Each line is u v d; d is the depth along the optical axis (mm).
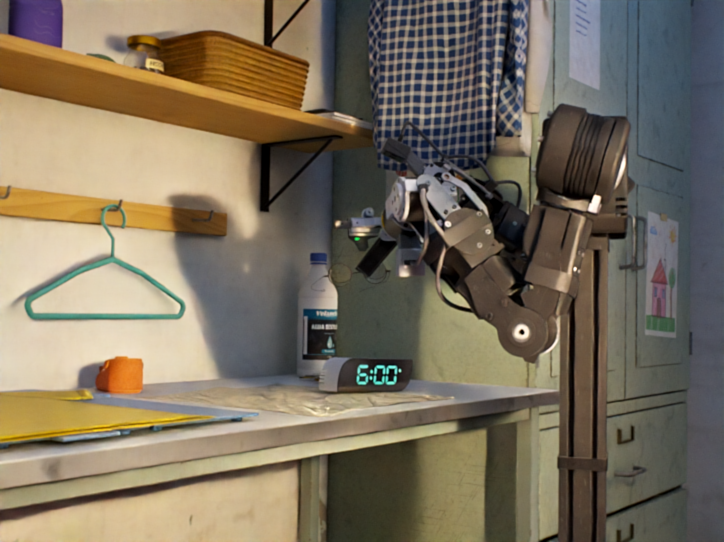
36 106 1588
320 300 1982
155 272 1785
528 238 1144
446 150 1781
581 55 2037
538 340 1122
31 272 1578
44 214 1578
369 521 2094
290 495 2076
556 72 1944
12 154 1552
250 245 1985
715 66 2661
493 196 1596
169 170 1814
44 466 905
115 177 1714
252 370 1987
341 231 2172
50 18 1454
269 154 2024
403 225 1256
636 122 2286
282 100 1775
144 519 1759
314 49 2153
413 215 1205
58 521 1615
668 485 2433
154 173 1785
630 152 2255
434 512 1995
